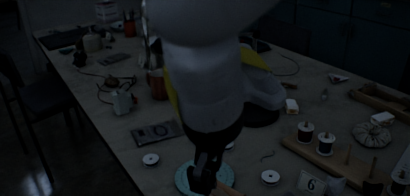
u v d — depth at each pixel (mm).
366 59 2449
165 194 789
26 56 3993
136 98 1221
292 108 1074
